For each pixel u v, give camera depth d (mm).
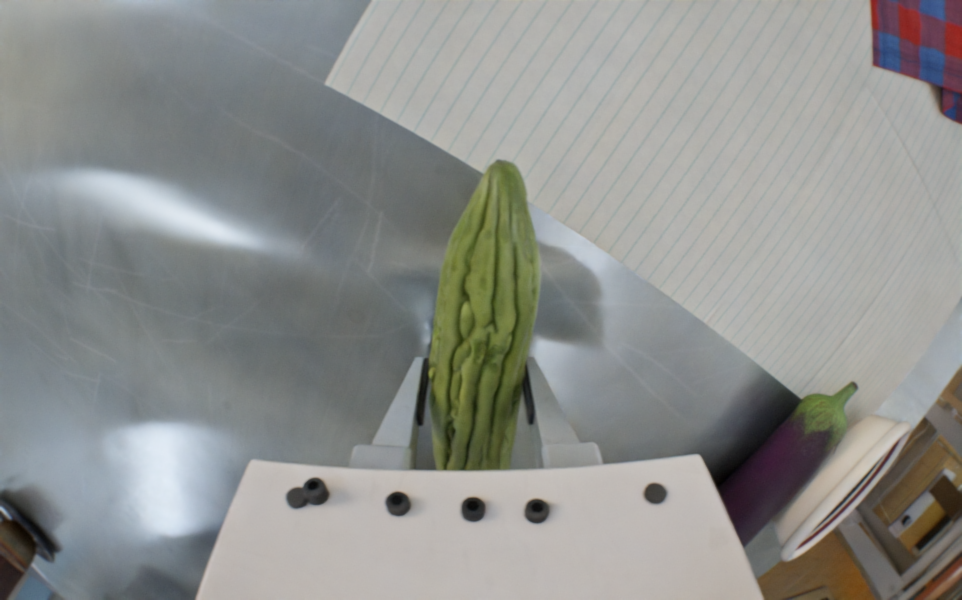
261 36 118
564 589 73
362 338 171
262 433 195
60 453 218
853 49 117
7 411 203
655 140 138
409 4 117
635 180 145
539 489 96
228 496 221
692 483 96
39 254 147
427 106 133
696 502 90
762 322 171
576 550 81
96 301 160
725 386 186
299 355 174
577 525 87
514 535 85
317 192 144
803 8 112
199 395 185
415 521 87
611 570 77
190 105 126
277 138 135
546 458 118
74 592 416
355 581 72
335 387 181
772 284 163
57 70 108
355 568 75
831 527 210
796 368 184
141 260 152
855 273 161
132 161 133
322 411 188
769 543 261
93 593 386
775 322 171
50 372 182
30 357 177
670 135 137
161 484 221
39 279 153
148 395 186
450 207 149
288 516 84
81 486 236
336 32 120
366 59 125
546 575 76
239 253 153
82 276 154
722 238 154
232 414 190
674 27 120
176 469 212
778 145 137
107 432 202
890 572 1056
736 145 138
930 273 161
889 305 169
